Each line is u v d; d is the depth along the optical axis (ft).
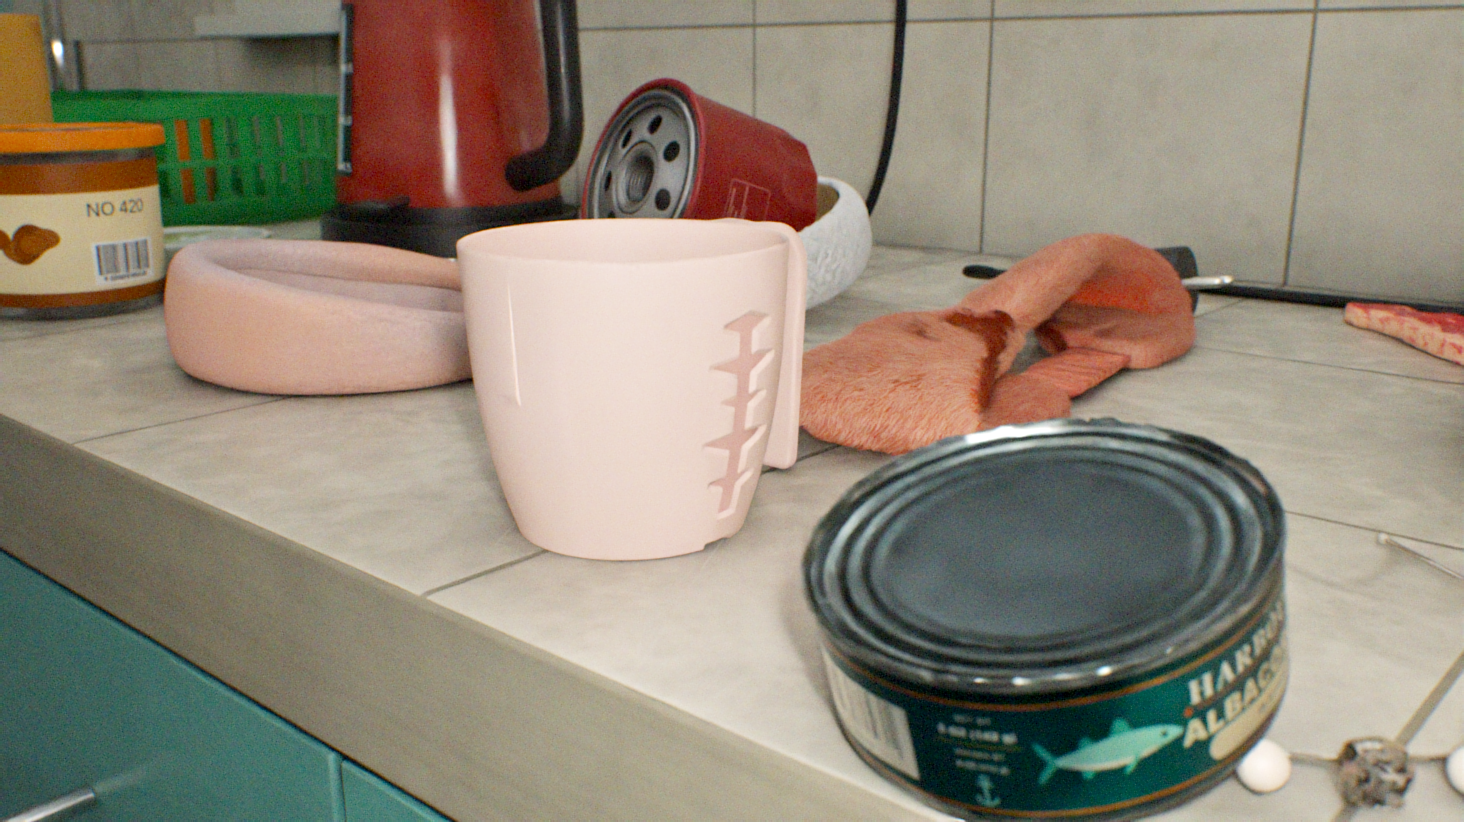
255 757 1.312
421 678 1.056
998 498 0.832
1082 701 0.654
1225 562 0.711
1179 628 0.674
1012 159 2.760
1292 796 0.750
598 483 1.065
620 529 1.087
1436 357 1.851
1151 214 2.584
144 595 1.397
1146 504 0.785
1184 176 2.525
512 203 2.851
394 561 1.107
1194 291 2.090
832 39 3.000
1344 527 1.180
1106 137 2.613
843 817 0.772
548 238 1.243
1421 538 1.153
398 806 1.139
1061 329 1.842
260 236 2.566
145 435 1.483
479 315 1.069
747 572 1.081
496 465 1.138
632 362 1.023
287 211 3.551
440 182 2.775
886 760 0.743
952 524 0.817
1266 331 2.031
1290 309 2.209
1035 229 2.759
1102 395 1.647
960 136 2.832
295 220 3.428
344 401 1.629
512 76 2.820
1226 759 0.694
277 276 1.958
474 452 1.415
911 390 1.331
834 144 3.058
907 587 0.767
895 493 0.866
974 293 1.806
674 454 1.061
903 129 2.924
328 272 2.003
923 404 1.325
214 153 3.654
